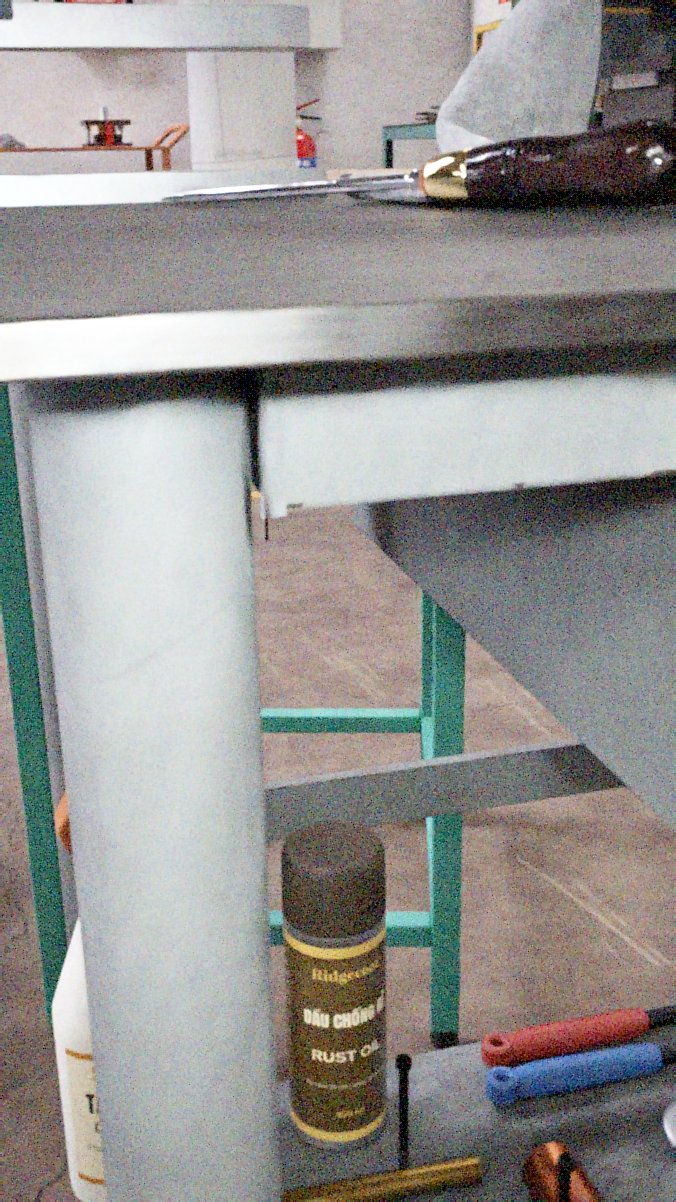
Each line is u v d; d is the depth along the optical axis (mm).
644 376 282
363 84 4975
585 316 215
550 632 495
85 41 637
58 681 283
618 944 1288
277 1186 344
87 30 636
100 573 264
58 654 280
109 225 437
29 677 1032
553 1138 819
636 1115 837
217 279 244
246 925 304
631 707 435
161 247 330
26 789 1067
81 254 312
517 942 1295
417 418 271
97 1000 309
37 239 371
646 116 689
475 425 275
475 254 289
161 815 282
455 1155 807
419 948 1288
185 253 309
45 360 193
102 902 294
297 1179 790
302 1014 784
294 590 2346
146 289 229
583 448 284
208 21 649
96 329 194
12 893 1399
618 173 450
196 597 268
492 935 1307
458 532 585
